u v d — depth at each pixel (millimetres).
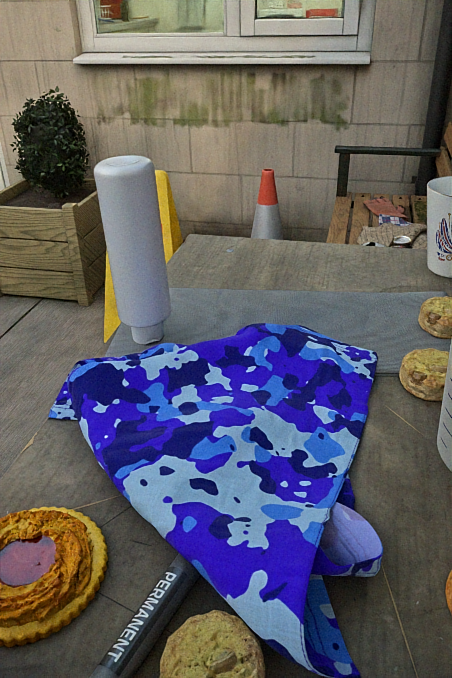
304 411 445
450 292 630
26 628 302
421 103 2187
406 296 614
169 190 2041
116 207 465
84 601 315
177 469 371
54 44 2393
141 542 354
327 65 2196
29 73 2481
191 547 315
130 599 321
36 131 2316
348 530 338
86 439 422
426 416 451
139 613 296
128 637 285
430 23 2050
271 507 353
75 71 2430
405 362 481
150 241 486
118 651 279
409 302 603
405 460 410
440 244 640
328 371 486
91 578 327
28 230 2331
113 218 471
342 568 305
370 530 331
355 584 326
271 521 333
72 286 2423
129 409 427
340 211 2120
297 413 440
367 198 2241
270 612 281
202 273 686
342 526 341
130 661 277
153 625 292
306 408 449
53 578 321
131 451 389
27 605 306
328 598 317
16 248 2390
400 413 455
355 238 1892
